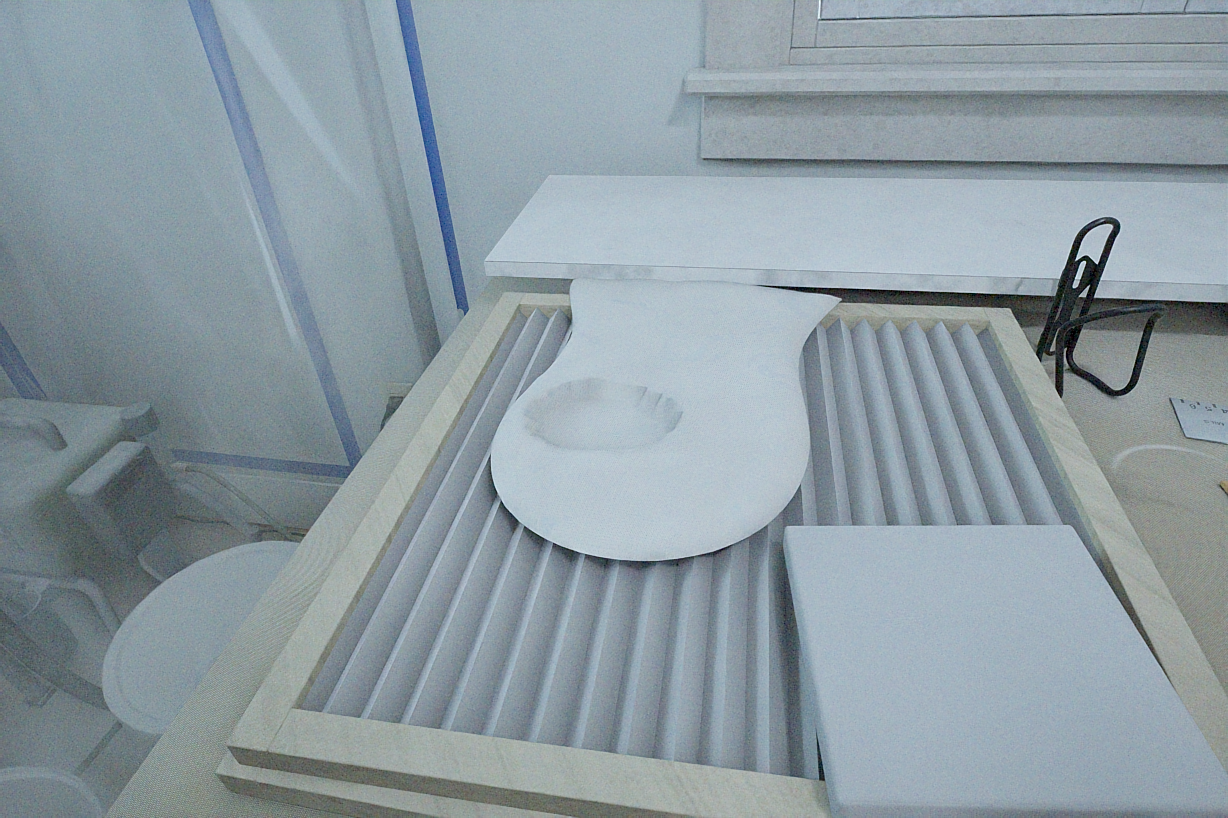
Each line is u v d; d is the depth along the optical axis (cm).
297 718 37.1
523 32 93.8
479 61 97.0
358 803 35.6
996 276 66.1
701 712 38.0
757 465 48.9
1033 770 31.1
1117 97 83.9
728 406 54.8
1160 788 30.1
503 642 41.8
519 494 48.1
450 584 45.5
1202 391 62.0
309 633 41.4
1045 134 87.7
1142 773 30.7
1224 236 70.6
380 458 60.6
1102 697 33.6
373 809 35.7
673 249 74.6
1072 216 76.3
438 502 50.4
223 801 37.8
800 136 93.3
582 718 37.0
